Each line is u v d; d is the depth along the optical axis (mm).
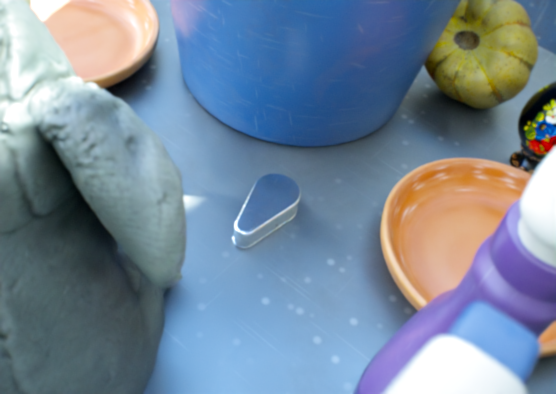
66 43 527
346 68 423
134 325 293
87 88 229
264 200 433
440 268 426
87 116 221
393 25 398
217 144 488
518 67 494
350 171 487
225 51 434
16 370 250
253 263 420
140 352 298
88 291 267
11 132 219
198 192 454
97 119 223
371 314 406
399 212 447
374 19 388
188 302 395
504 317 122
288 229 443
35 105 220
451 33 517
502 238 208
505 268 208
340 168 488
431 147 517
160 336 323
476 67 501
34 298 247
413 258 431
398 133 523
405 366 252
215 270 413
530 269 200
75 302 261
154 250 233
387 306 412
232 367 370
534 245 197
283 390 365
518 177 470
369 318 404
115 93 510
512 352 117
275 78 433
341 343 390
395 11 387
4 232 231
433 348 115
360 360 384
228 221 440
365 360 384
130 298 295
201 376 364
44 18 547
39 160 229
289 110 459
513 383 111
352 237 445
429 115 543
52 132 223
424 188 466
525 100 575
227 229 436
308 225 447
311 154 494
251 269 417
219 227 436
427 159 507
